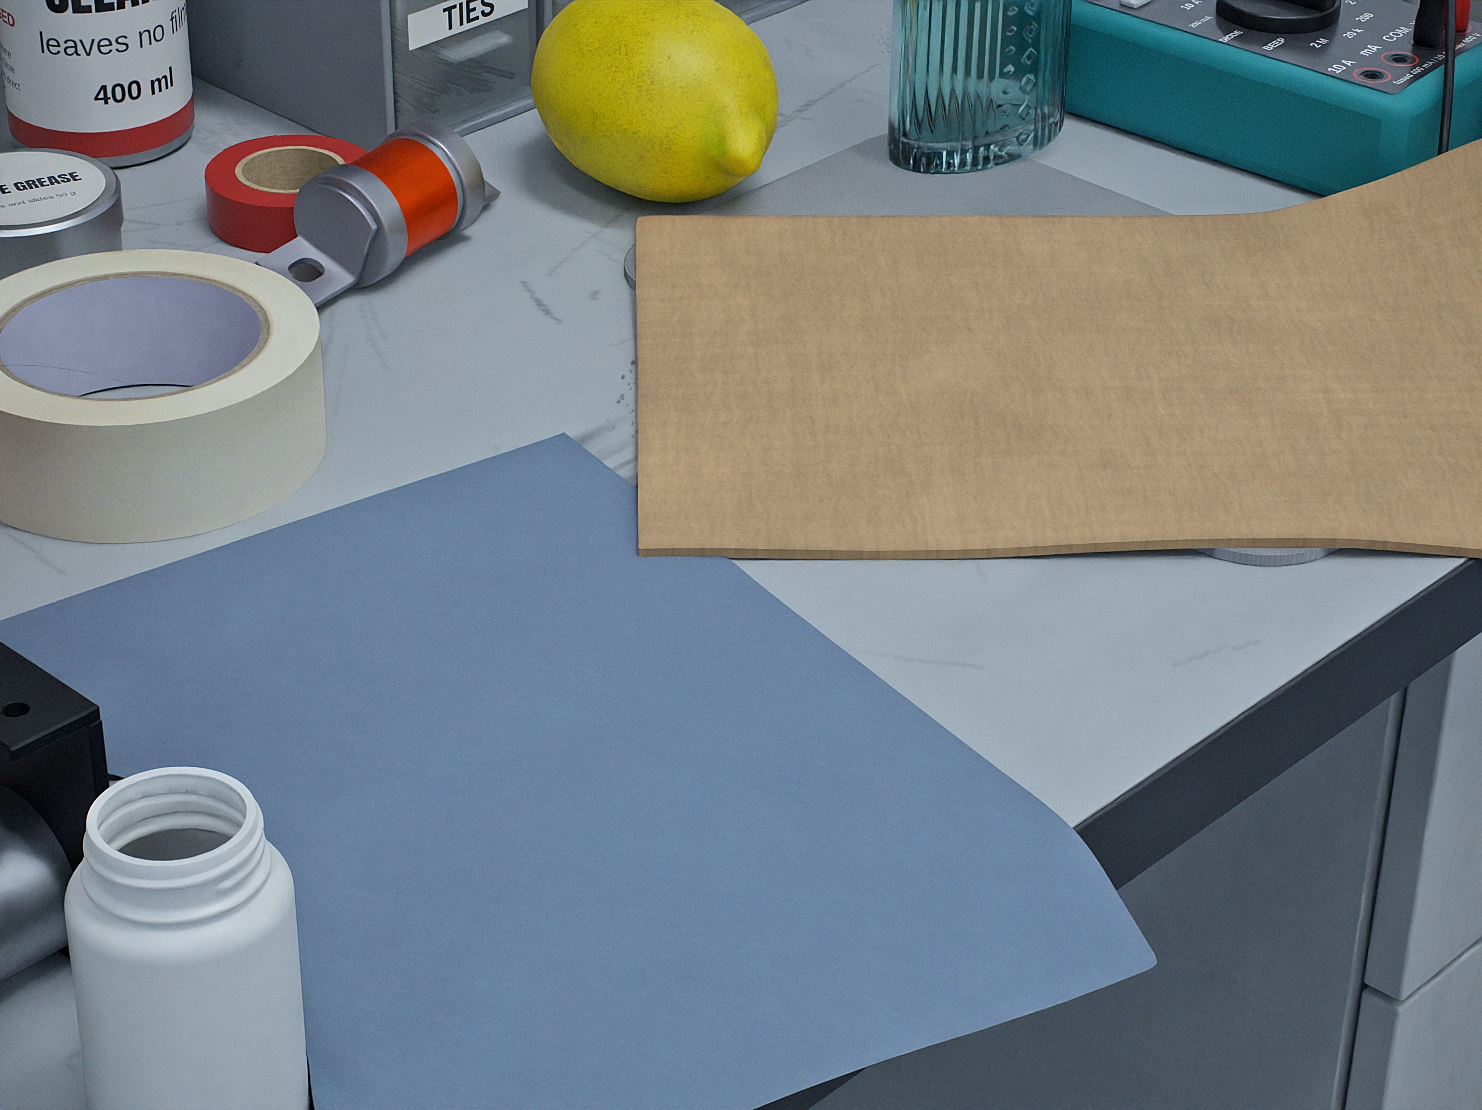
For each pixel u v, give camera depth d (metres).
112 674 0.861
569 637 0.878
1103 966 0.786
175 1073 0.670
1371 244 1.068
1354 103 1.098
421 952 0.763
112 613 0.887
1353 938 1.102
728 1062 0.732
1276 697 0.863
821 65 1.219
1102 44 1.156
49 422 0.900
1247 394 0.989
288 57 1.154
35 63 1.110
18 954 0.736
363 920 0.773
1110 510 0.929
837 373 0.997
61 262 0.984
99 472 0.906
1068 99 1.176
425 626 0.882
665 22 1.076
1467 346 1.017
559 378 1.006
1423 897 1.082
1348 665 0.888
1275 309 1.037
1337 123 1.105
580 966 0.760
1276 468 0.950
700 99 1.069
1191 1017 1.174
